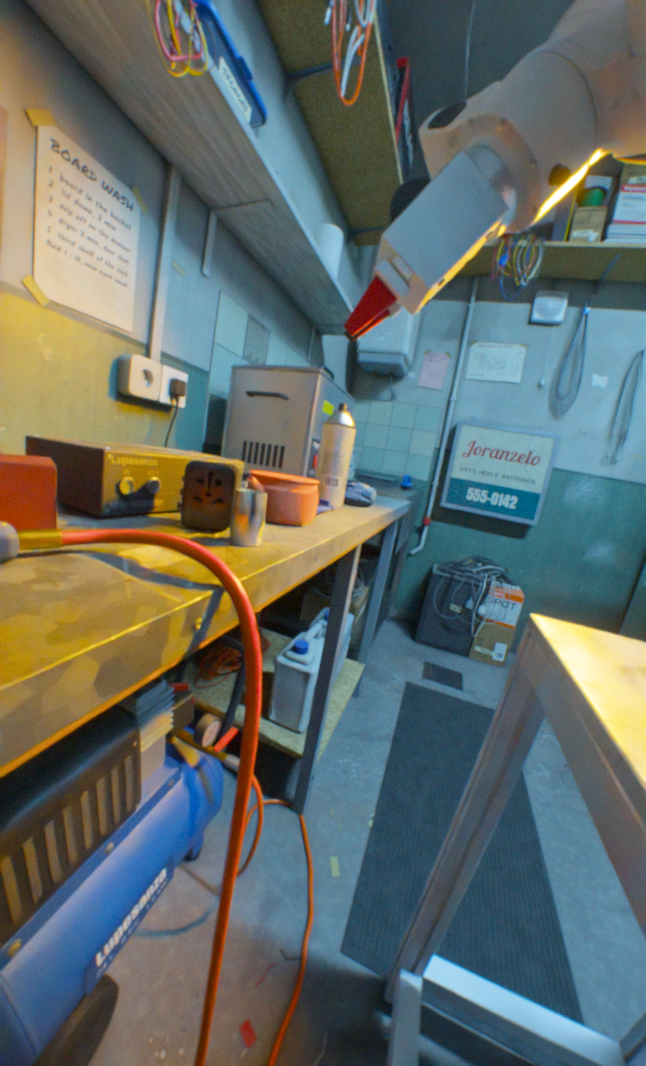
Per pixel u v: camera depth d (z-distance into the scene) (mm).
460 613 1786
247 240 889
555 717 261
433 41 1087
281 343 1245
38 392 550
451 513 1997
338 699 1098
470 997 453
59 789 347
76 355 593
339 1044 463
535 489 1744
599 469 1684
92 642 124
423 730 1228
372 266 1939
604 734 192
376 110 947
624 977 577
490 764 383
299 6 715
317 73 856
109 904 421
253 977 525
